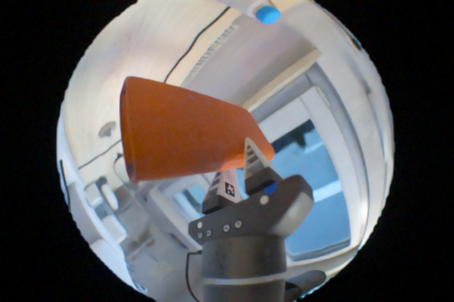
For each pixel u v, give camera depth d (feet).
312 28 0.874
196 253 0.415
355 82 0.881
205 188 3.198
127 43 0.495
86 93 0.509
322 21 0.733
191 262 6.351
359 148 1.381
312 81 1.466
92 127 0.813
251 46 1.310
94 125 0.822
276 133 1.934
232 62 1.495
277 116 1.836
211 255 0.258
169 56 0.885
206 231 0.377
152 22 0.478
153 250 5.539
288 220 0.276
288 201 0.270
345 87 0.982
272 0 0.667
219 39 1.289
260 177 0.369
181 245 5.649
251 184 0.380
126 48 0.525
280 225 0.269
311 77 1.451
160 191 4.797
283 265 0.227
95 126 0.844
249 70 1.445
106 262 0.199
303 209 0.290
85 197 0.679
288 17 0.939
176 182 3.769
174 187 3.954
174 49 0.846
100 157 1.287
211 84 1.743
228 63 1.522
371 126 0.916
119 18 0.240
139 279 3.716
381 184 0.906
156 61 0.838
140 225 5.852
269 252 0.239
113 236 1.418
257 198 0.330
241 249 0.245
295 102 1.642
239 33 1.293
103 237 0.552
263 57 1.308
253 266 0.213
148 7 0.331
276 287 0.175
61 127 0.292
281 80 1.210
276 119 1.859
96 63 0.410
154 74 0.959
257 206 0.316
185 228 4.703
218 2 0.571
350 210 1.626
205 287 0.207
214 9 0.635
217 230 0.352
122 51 0.520
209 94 1.815
